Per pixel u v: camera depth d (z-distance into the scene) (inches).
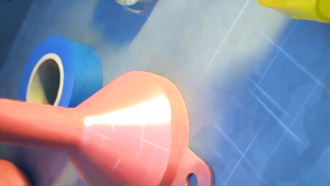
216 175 10.08
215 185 10.05
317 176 8.63
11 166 14.37
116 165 10.45
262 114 9.64
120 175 10.50
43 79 14.15
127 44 12.79
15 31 16.71
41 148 10.11
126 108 10.64
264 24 10.02
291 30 9.57
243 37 10.32
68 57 12.98
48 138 9.97
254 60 10.02
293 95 9.26
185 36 11.45
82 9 14.47
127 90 10.97
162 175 10.48
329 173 8.50
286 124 9.24
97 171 10.56
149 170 10.45
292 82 9.33
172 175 10.61
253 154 9.59
